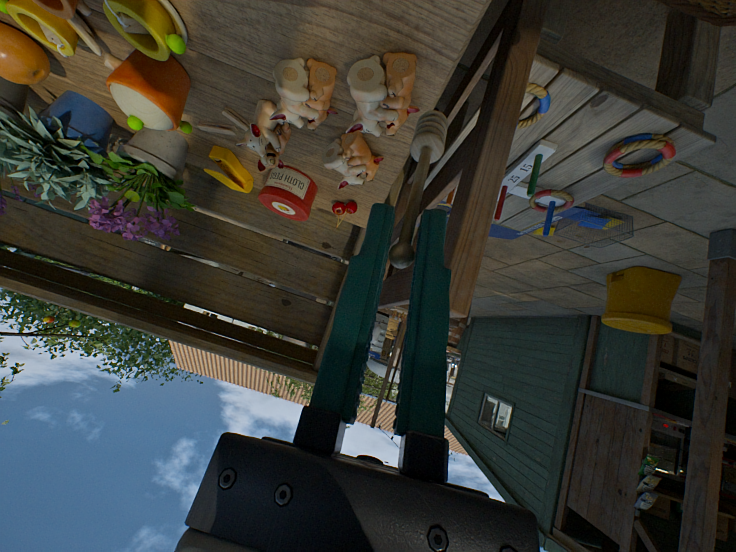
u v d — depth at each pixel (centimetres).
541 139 70.9
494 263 267.4
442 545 6.0
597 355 304.4
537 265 241.0
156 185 48.0
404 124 31.5
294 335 72.8
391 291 70.5
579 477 277.3
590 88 56.2
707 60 61.8
